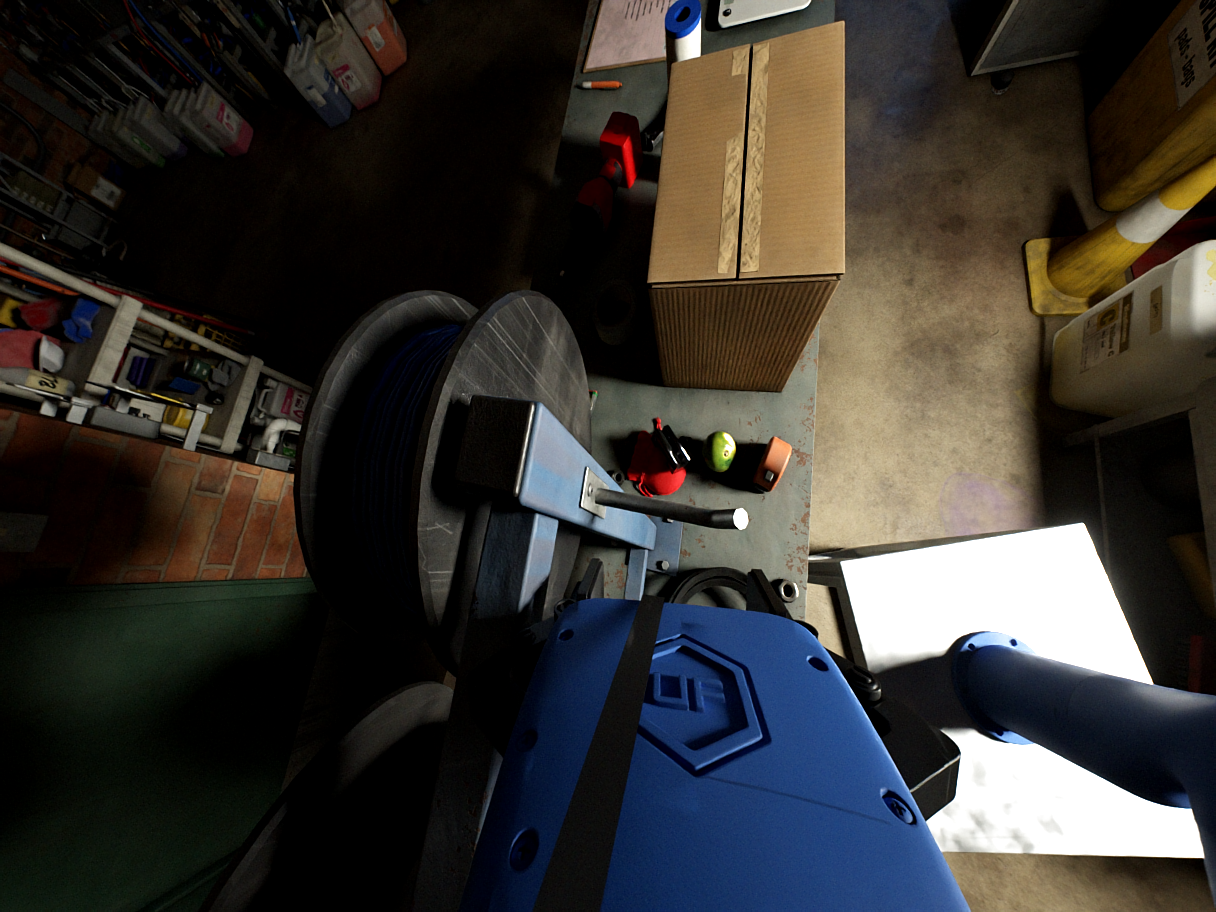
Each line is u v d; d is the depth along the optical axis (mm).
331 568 198
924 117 1522
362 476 196
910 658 539
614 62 933
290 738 1471
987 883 1014
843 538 1292
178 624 1112
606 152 791
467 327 178
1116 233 1074
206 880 1212
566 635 117
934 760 96
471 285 2119
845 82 1666
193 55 3247
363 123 2855
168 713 1110
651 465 668
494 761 151
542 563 179
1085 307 1207
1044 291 1250
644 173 833
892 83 1597
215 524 1068
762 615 120
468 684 125
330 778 210
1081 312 1210
